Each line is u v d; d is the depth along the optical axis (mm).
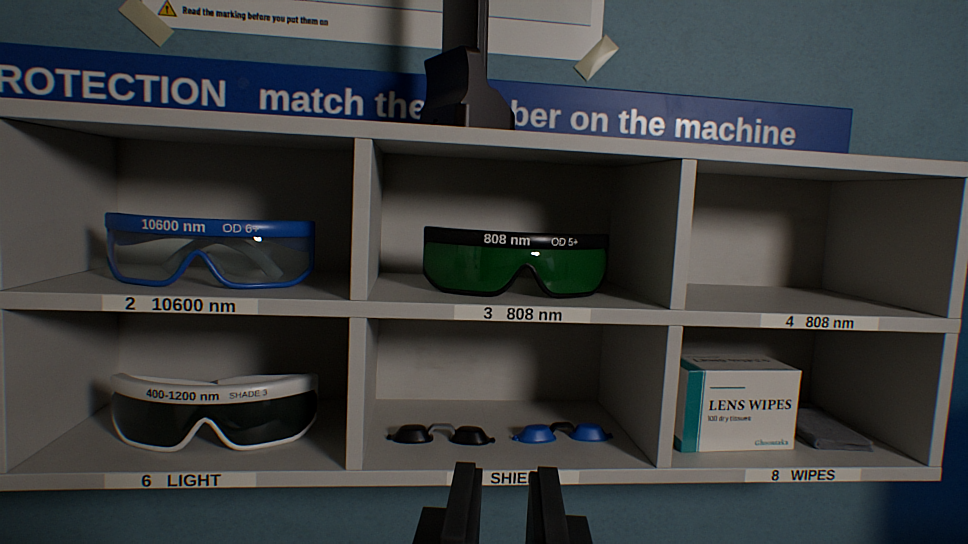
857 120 652
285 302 432
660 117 610
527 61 602
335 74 567
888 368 561
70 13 547
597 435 534
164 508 607
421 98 580
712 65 626
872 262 585
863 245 598
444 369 618
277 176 577
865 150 658
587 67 609
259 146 572
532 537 137
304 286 491
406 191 593
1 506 588
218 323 585
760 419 526
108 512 601
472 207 603
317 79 566
